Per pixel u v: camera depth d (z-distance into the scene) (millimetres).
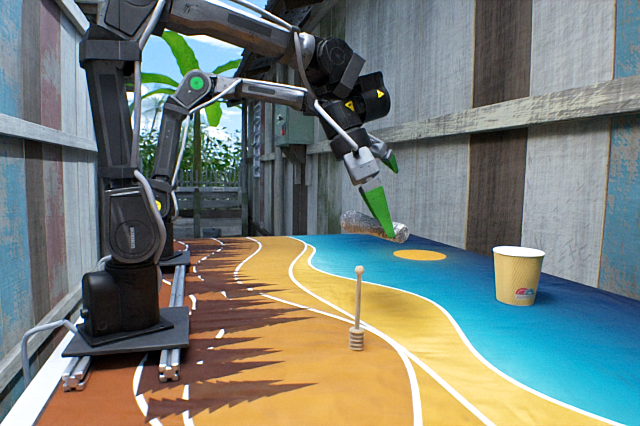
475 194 1304
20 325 1660
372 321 620
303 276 884
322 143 2689
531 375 449
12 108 1611
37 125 1782
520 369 464
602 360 483
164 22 467
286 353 504
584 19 904
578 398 398
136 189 461
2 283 1509
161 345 458
